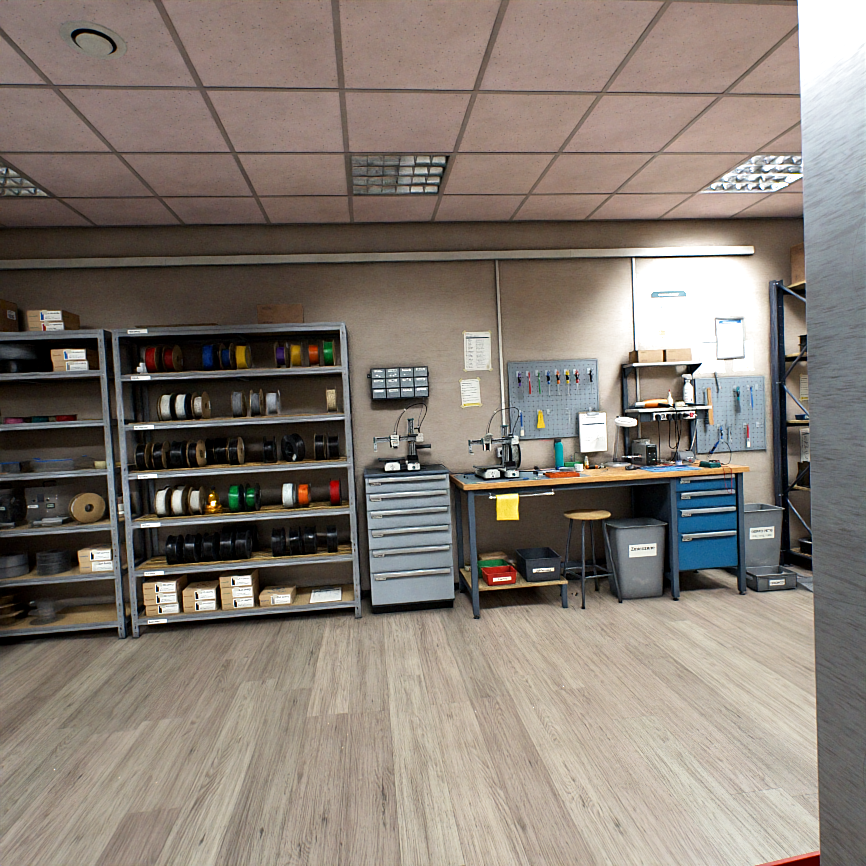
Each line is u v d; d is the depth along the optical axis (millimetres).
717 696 2616
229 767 2260
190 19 2020
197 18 2017
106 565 3733
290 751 2349
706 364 4562
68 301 4018
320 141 2953
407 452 4319
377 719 2564
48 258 3995
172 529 4146
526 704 2630
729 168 3559
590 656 3101
